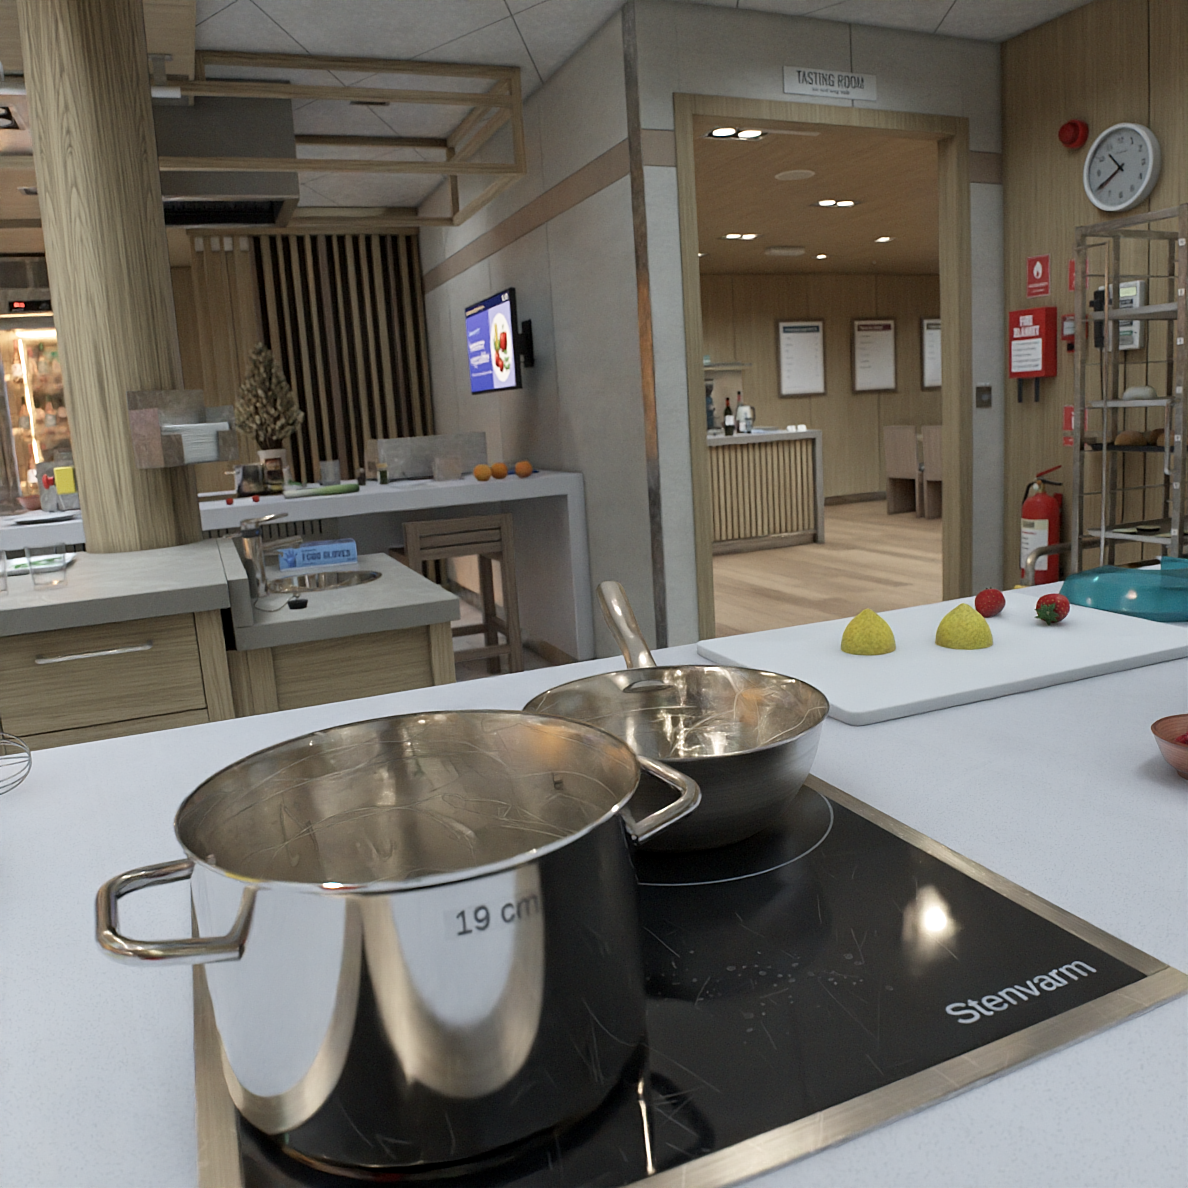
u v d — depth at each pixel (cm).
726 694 72.0
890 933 48.7
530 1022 34.5
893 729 79.4
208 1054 42.2
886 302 1062.0
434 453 461.4
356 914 32.2
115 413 253.2
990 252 399.8
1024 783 66.7
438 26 341.3
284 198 390.7
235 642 200.3
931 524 874.8
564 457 443.2
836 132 374.2
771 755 55.8
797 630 109.8
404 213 633.7
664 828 42.3
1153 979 43.0
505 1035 34.1
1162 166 330.4
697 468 360.6
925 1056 39.3
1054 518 384.0
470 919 32.9
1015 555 418.6
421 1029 33.1
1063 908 50.3
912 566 671.9
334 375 632.5
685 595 366.8
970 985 43.8
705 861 58.0
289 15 321.5
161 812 71.2
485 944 33.2
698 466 360.6
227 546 257.1
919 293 1077.4
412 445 456.9
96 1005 46.8
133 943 33.4
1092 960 44.9
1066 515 390.5
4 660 182.2
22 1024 45.4
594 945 36.3
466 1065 33.7
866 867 55.8
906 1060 39.1
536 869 33.9
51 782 78.8
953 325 400.9
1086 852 56.1
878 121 369.7
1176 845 56.0
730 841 58.5
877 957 46.7
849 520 937.5
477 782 50.5
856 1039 40.7
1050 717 79.5
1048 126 372.0
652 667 73.5
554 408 447.1
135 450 250.8
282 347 624.0
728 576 678.3
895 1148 34.8
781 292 1010.0
